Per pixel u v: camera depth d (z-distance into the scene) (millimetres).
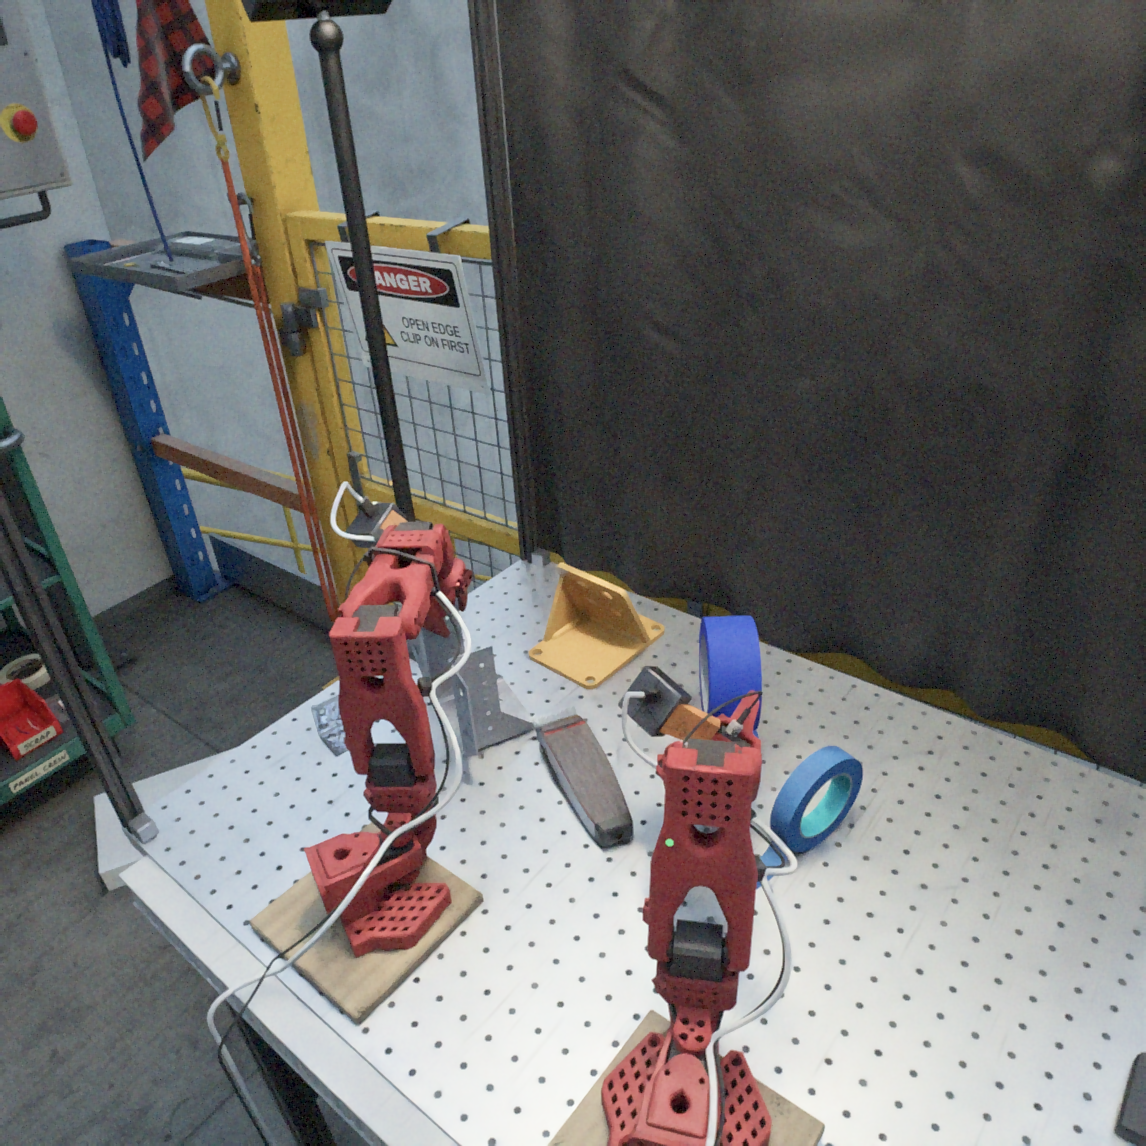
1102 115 592
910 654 904
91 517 2274
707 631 835
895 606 889
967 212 679
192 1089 1303
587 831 784
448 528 1597
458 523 1572
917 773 819
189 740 1983
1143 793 779
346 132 728
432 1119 578
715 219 831
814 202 747
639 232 871
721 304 870
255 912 727
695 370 926
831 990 641
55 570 1631
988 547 811
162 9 1391
